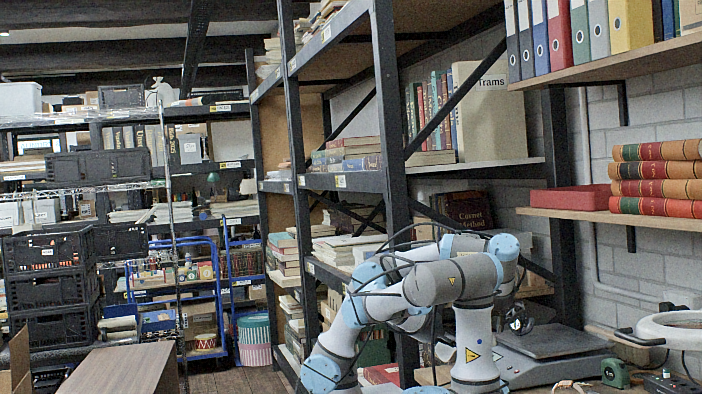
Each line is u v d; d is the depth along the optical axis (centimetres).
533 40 204.6
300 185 383.1
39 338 354.8
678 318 120.7
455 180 346.7
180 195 855.0
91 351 325.2
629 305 221.6
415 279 130.9
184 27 783.4
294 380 472.0
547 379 192.9
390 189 227.6
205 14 563.3
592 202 187.6
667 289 203.7
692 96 187.2
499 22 276.4
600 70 181.4
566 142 240.7
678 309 190.7
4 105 781.9
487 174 293.3
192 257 834.9
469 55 318.3
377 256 175.6
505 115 256.6
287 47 388.6
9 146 893.0
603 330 221.6
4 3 576.9
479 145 254.7
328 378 168.2
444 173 322.0
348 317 147.4
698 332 107.6
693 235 191.5
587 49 178.5
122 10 596.7
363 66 438.6
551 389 191.6
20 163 785.2
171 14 605.8
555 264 245.0
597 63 175.4
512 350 208.4
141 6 599.7
